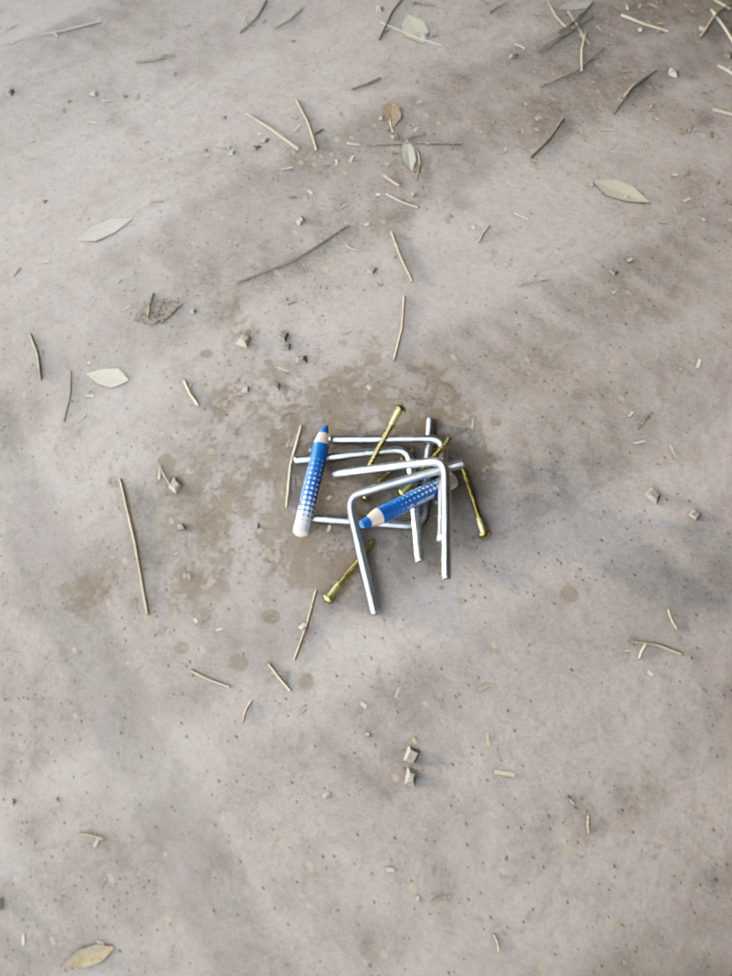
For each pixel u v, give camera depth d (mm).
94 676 593
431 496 612
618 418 655
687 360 674
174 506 644
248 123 813
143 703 583
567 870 523
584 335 688
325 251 738
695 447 642
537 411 661
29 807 556
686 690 566
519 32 854
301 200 765
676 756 549
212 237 752
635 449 644
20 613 615
